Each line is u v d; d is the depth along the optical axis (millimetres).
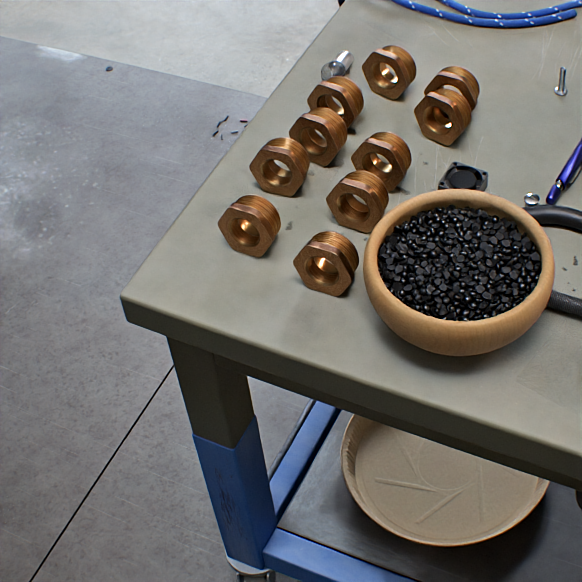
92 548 1354
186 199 1758
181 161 1820
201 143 1846
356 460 1246
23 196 1796
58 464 1442
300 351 809
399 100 989
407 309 749
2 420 1496
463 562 1151
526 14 1054
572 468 748
